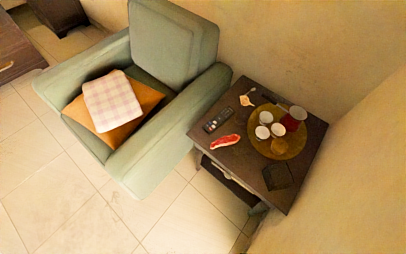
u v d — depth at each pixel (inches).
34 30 88.26
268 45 38.05
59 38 84.43
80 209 47.02
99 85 40.13
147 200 48.54
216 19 42.55
